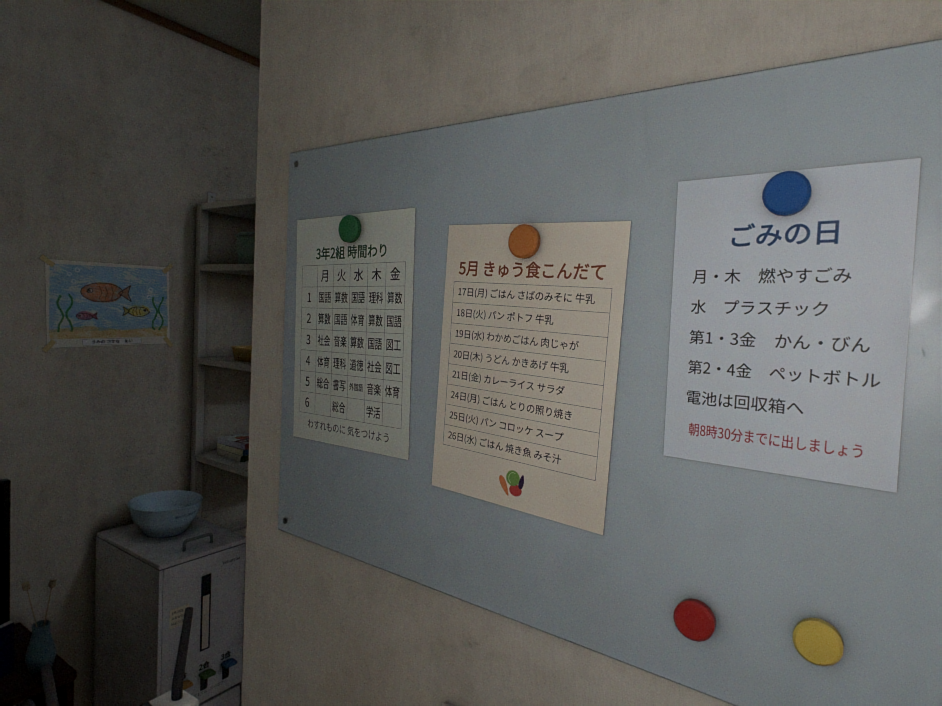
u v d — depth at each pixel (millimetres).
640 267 509
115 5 2047
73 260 2008
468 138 608
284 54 780
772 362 451
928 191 397
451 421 626
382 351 680
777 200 439
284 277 789
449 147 622
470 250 608
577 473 545
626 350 517
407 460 663
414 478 658
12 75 1836
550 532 563
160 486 2308
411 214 652
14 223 1867
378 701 704
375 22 687
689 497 489
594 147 531
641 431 511
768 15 455
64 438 2025
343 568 734
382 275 678
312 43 749
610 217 523
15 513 1925
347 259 710
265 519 821
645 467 510
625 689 530
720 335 472
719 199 471
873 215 414
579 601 547
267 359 813
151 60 2166
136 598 1953
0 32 1804
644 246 507
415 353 654
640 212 508
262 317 817
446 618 644
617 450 524
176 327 2314
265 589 824
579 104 538
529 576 577
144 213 2185
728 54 472
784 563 450
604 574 533
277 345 800
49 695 563
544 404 563
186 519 2096
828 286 430
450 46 627
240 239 2279
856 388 421
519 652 592
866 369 417
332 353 728
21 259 1889
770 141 450
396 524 674
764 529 457
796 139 440
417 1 651
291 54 773
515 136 577
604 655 541
